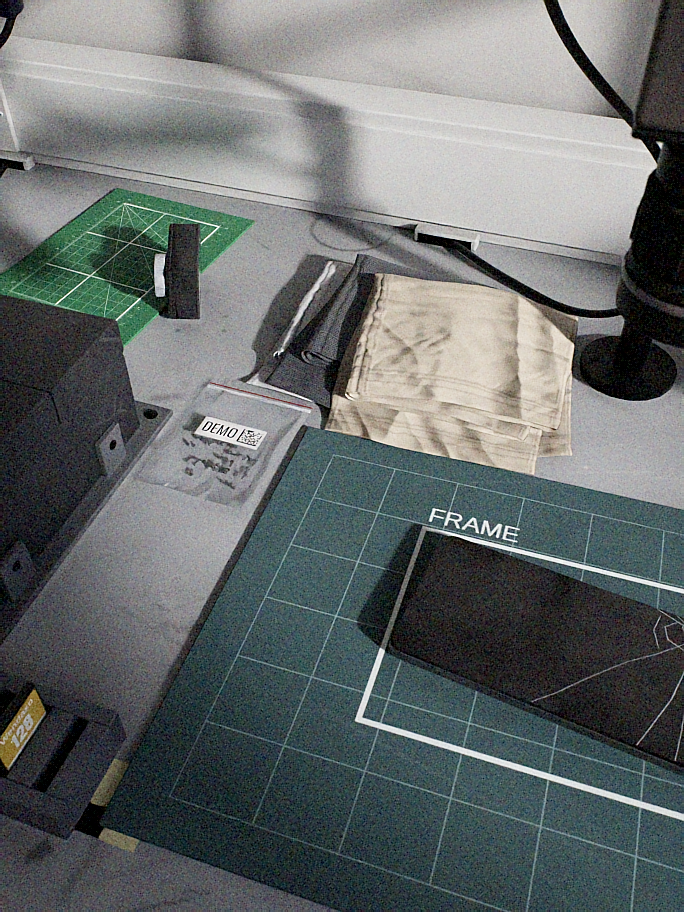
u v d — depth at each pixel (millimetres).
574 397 539
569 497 475
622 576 436
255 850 341
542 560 444
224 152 691
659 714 372
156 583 438
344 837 344
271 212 706
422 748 371
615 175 596
